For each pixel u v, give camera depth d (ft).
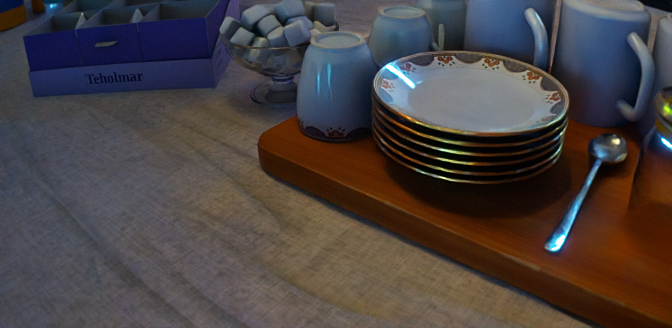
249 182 1.220
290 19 1.431
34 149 1.378
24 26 2.572
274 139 1.244
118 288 0.925
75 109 1.592
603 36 1.160
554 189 1.045
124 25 1.575
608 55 1.175
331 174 1.114
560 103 1.033
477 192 1.046
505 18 1.295
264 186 1.205
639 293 0.782
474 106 1.104
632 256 0.860
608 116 1.249
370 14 2.307
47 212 1.124
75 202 1.158
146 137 1.415
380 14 1.375
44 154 1.352
